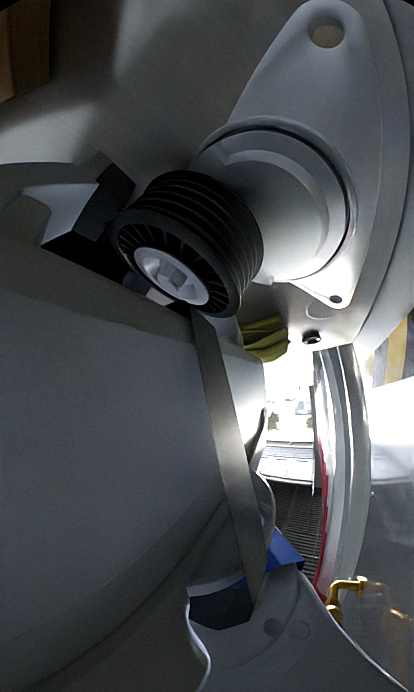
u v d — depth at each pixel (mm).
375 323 128
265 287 126
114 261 60
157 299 146
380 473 113
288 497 5222
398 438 88
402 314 76
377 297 110
